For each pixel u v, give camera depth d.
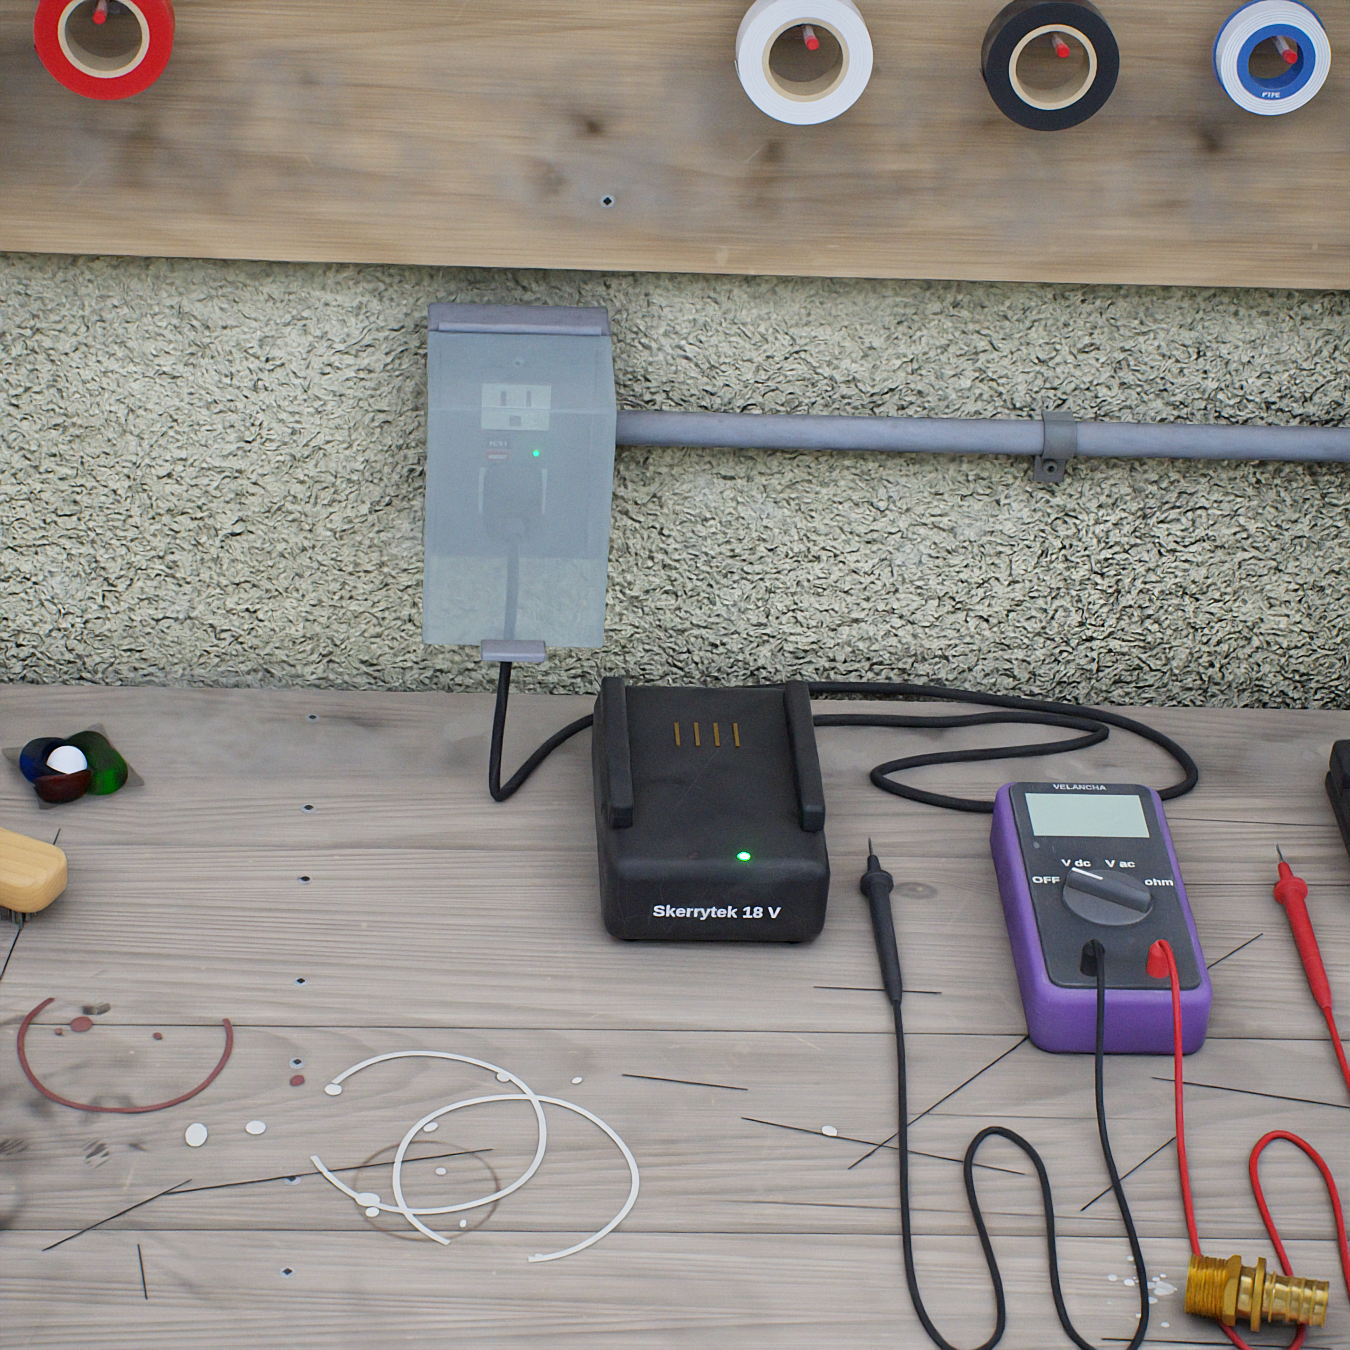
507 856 1.905
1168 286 1.877
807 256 1.854
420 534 1.980
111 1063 1.757
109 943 1.829
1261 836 1.960
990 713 2.026
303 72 1.785
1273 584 2.030
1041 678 2.055
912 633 2.034
